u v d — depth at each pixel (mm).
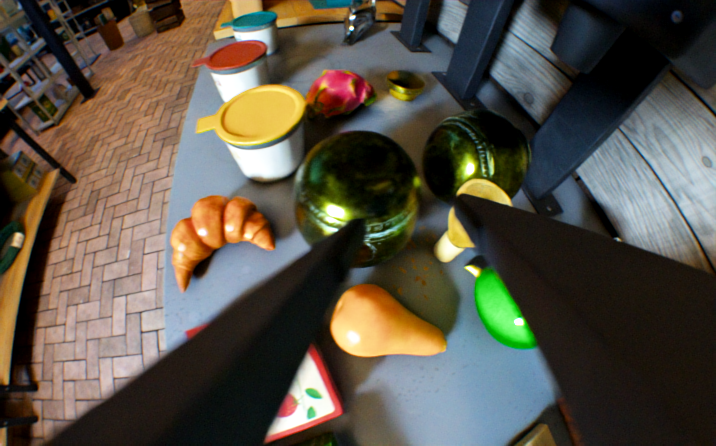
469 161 231
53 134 1495
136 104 1695
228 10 734
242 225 252
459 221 66
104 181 1260
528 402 205
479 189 226
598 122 215
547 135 297
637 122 235
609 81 185
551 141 293
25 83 1142
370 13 533
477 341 242
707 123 138
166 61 2112
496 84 529
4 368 441
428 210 323
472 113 249
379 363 228
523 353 235
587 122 230
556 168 296
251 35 446
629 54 151
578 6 110
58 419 538
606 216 339
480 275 246
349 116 405
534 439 173
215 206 245
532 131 446
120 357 786
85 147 1413
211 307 239
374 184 181
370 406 205
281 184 326
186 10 3226
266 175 308
